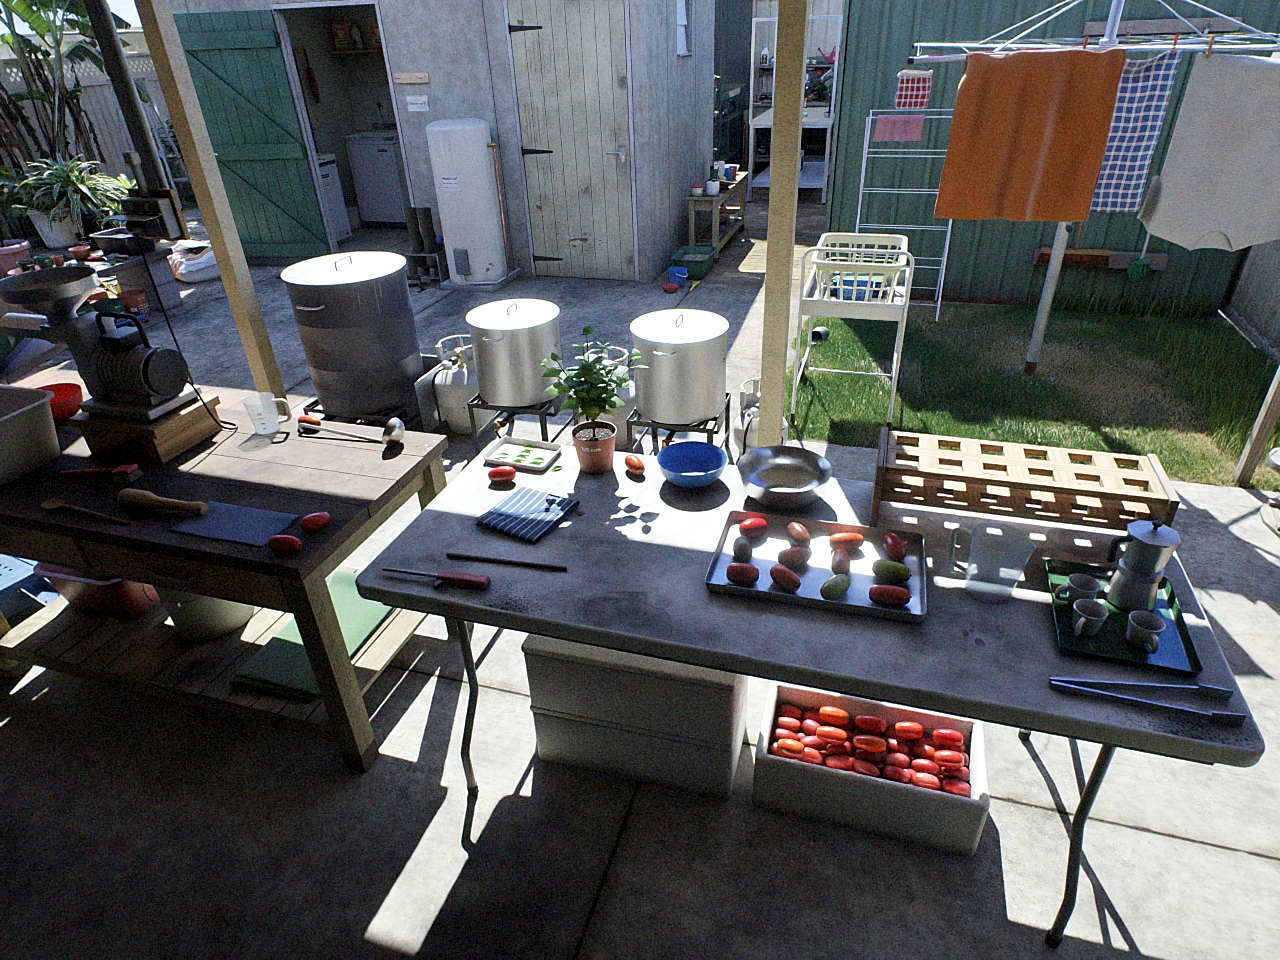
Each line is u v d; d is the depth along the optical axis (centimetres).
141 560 201.4
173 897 191.8
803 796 200.2
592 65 562.2
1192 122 299.2
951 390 428.2
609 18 543.6
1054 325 514.1
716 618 160.7
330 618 197.7
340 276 360.8
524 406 378.4
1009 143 320.0
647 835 202.0
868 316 363.4
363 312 362.6
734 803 209.4
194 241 699.4
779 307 291.1
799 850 196.9
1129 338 489.4
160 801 216.3
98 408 227.0
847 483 205.4
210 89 644.3
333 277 359.7
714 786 208.3
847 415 408.0
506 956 176.9
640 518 194.2
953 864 192.3
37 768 227.7
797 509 195.3
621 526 191.4
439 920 184.6
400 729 235.7
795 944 177.0
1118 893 184.6
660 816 206.8
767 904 185.2
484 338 345.0
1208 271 509.9
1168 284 520.7
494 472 209.5
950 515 190.6
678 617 161.4
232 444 237.7
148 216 214.0
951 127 322.2
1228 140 299.1
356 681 211.9
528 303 370.4
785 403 424.1
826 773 193.7
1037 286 545.3
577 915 184.5
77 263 543.4
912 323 525.4
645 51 547.5
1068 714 135.7
